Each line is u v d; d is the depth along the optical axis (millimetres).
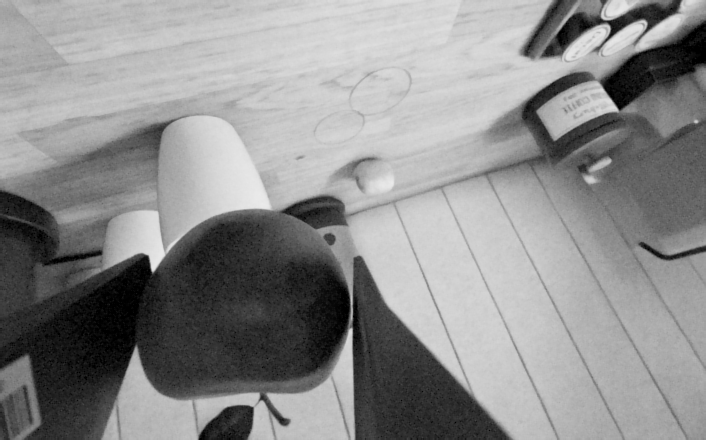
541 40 316
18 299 269
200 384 80
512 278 580
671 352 559
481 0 260
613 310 578
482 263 585
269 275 84
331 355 91
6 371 62
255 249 86
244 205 240
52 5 169
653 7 328
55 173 272
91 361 81
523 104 443
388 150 431
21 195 281
